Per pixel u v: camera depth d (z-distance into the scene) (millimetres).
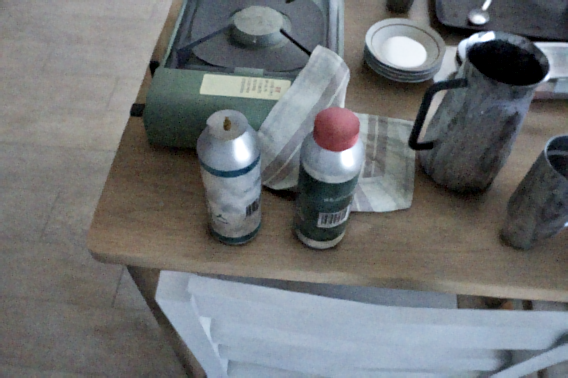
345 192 546
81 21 2059
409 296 892
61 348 1273
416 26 852
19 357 1254
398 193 698
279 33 767
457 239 660
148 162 714
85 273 1399
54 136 1688
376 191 686
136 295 1368
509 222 634
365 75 840
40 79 1848
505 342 483
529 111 808
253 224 618
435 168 695
